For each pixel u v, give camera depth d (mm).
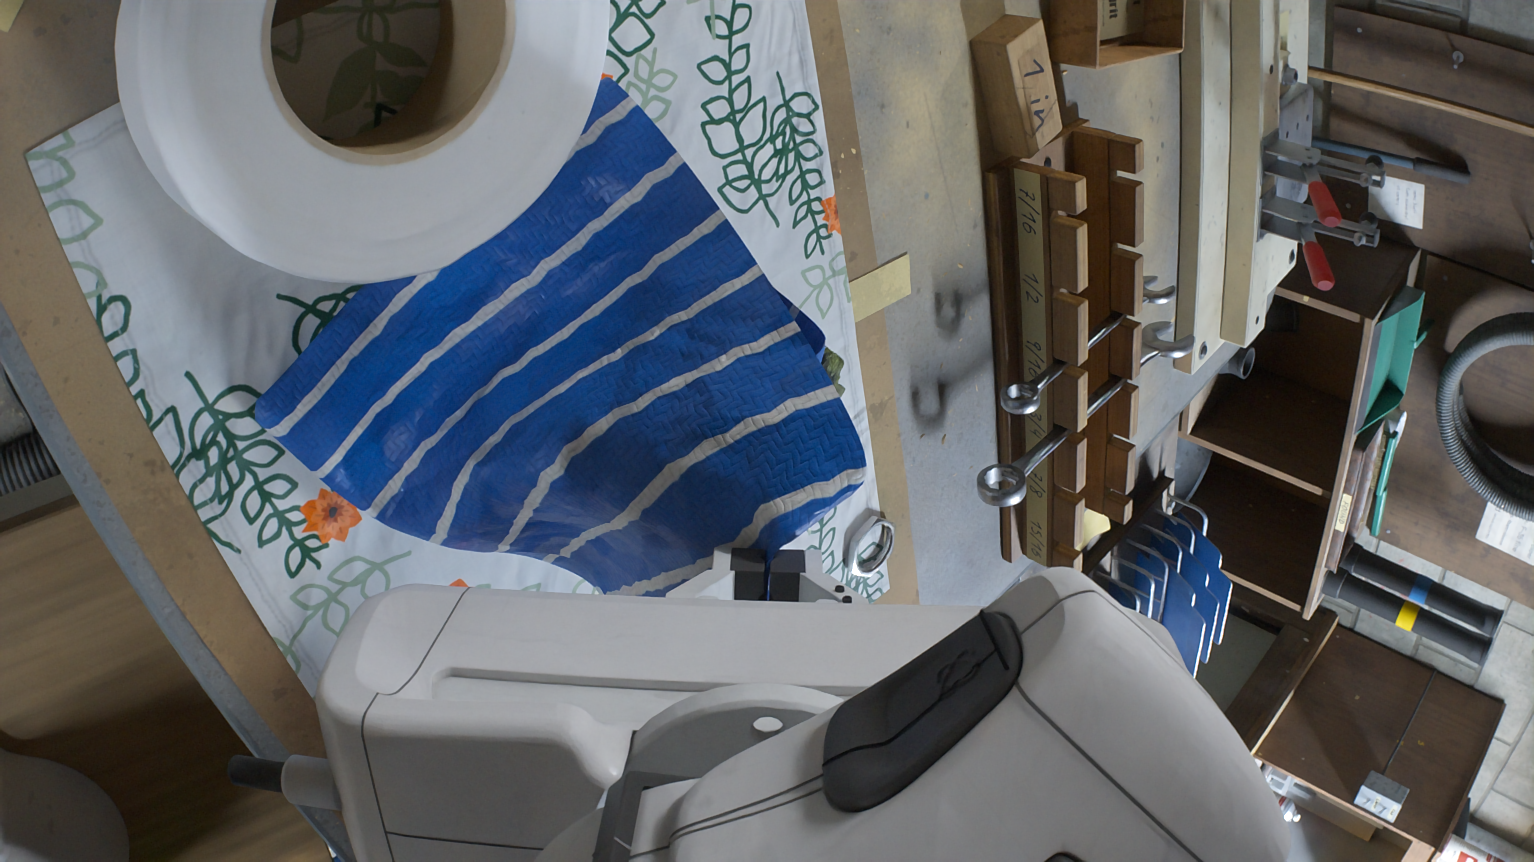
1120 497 766
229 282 309
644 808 145
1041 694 118
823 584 275
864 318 550
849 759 129
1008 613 134
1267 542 2345
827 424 302
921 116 525
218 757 534
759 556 291
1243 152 764
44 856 388
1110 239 640
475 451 347
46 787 432
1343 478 1899
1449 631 1905
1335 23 1724
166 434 310
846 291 530
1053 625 124
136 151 269
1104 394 687
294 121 257
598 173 358
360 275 290
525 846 190
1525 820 2266
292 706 383
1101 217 635
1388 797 2008
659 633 233
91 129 255
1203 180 753
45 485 450
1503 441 1886
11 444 979
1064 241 579
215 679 353
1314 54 1819
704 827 133
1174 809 125
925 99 522
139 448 305
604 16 315
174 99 229
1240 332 863
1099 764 121
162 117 229
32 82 235
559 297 366
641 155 357
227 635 352
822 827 122
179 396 309
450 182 300
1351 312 1712
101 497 299
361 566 386
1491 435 1905
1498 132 1568
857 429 579
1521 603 2015
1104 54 599
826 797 128
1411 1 1587
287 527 357
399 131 311
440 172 296
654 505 314
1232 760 128
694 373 321
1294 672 2416
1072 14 559
